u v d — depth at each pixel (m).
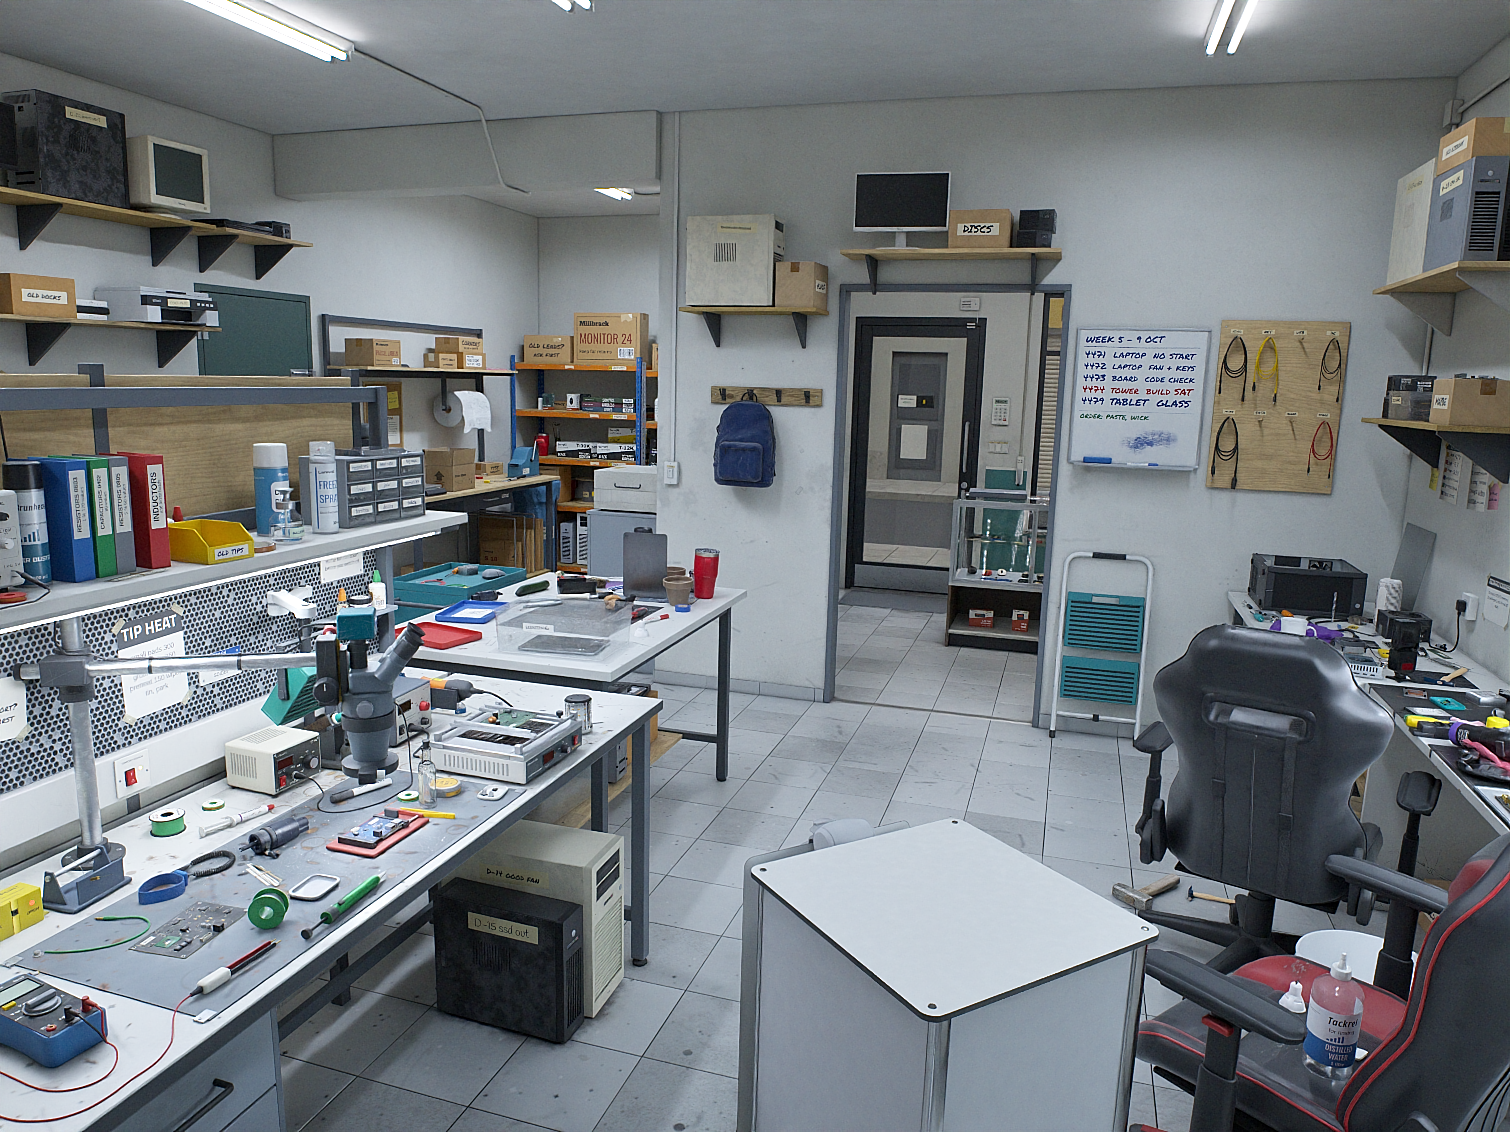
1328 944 2.481
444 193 5.666
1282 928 3.176
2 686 1.668
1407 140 4.190
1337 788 2.390
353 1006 2.669
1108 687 4.808
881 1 3.540
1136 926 1.475
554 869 2.594
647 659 3.364
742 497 5.318
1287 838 2.499
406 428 7.153
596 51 4.172
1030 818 3.967
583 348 8.232
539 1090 2.375
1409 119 4.175
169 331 5.098
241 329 5.657
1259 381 4.491
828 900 1.532
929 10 3.612
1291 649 2.317
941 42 3.950
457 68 4.441
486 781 2.191
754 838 3.737
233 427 2.152
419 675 2.946
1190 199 4.473
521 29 3.920
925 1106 1.291
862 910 1.505
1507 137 3.240
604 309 8.580
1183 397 4.600
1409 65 3.991
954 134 4.723
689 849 3.635
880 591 8.261
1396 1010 1.987
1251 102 4.340
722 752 4.236
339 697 1.813
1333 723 2.305
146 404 1.876
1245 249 4.439
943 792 4.204
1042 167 4.633
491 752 2.173
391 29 3.941
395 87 4.754
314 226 6.133
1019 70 4.269
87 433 1.826
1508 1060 1.536
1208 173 4.435
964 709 5.295
